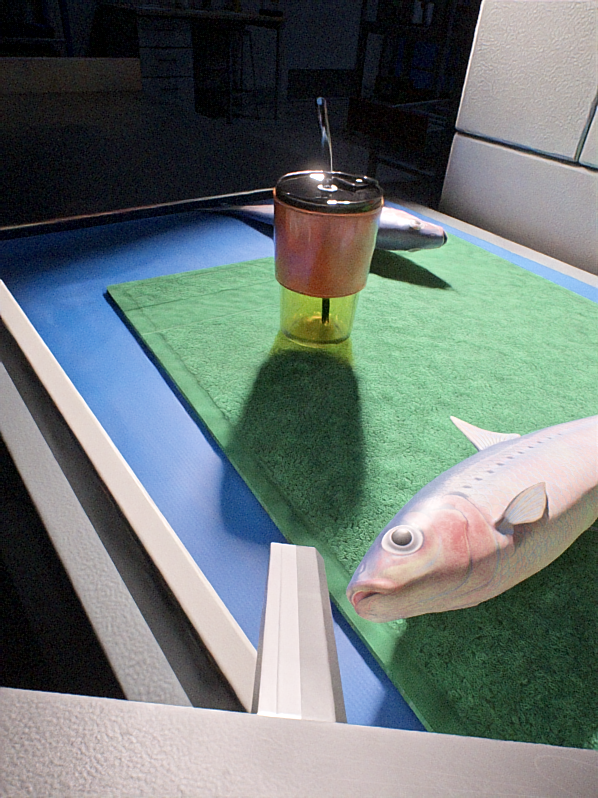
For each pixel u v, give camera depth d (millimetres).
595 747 163
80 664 444
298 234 284
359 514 229
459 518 181
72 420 178
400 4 3989
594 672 181
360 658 183
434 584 167
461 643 186
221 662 119
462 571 170
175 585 133
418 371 320
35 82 939
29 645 964
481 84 526
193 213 517
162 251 441
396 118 2634
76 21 4167
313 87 5742
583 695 175
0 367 306
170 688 175
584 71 452
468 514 183
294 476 244
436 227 418
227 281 397
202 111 4949
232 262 433
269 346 330
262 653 75
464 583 169
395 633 187
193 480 242
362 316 369
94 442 171
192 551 212
